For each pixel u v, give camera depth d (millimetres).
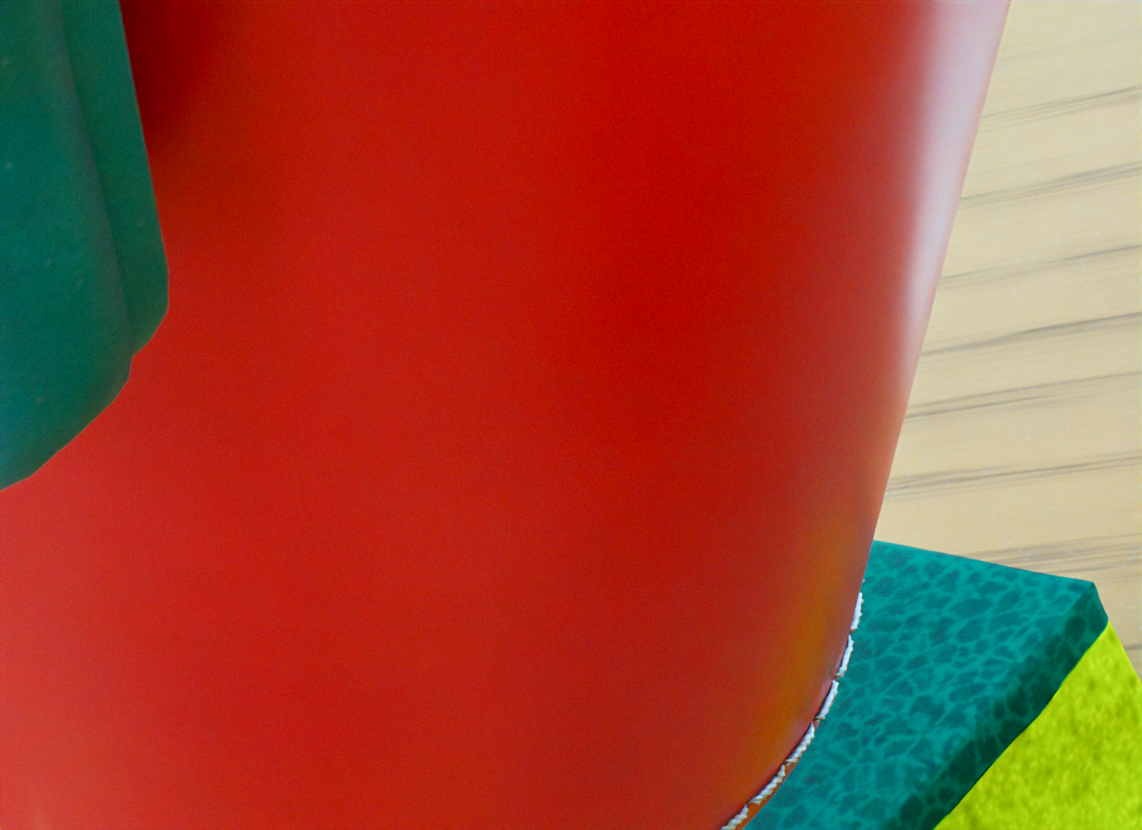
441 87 130
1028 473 291
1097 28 361
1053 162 339
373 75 129
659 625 169
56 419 124
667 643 171
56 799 181
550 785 176
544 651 165
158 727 170
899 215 157
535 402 148
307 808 174
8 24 108
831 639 192
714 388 154
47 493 156
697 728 180
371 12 127
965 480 295
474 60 130
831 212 150
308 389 145
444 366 145
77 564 160
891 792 221
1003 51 369
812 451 167
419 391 146
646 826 186
